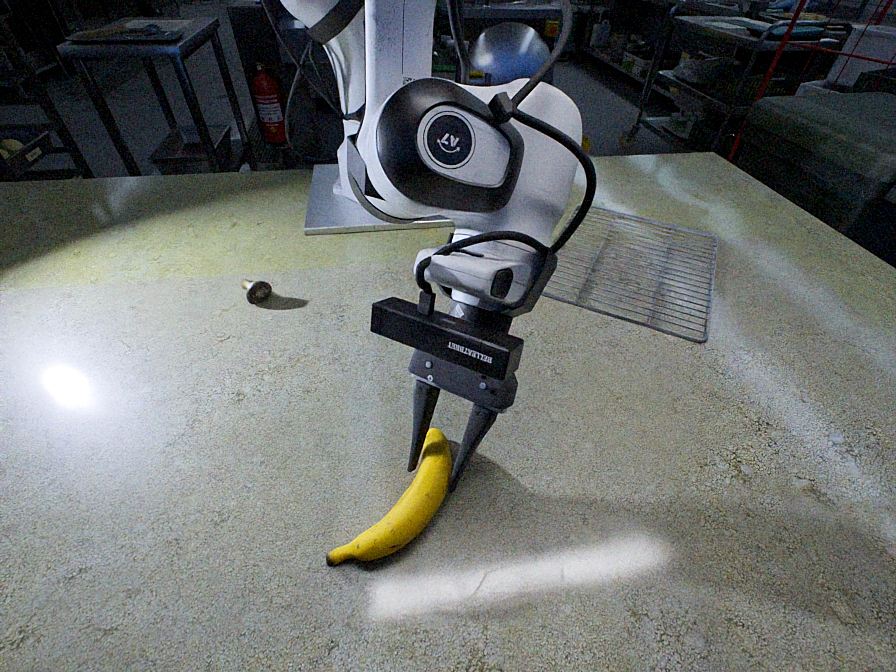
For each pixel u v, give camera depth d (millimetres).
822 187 1090
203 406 493
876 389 534
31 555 375
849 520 413
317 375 530
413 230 788
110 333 575
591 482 436
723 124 2486
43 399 495
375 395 510
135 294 635
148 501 411
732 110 2430
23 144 1547
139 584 360
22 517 398
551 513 412
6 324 583
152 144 3287
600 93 4585
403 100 292
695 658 332
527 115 295
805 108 1134
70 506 406
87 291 638
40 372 524
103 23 4951
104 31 1831
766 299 660
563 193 353
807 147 1094
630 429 483
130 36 1941
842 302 659
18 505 406
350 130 755
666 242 761
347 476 434
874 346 590
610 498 424
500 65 2707
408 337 337
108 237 748
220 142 2485
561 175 344
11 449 448
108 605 349
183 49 1893
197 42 2059
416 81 298
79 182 898
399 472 439
